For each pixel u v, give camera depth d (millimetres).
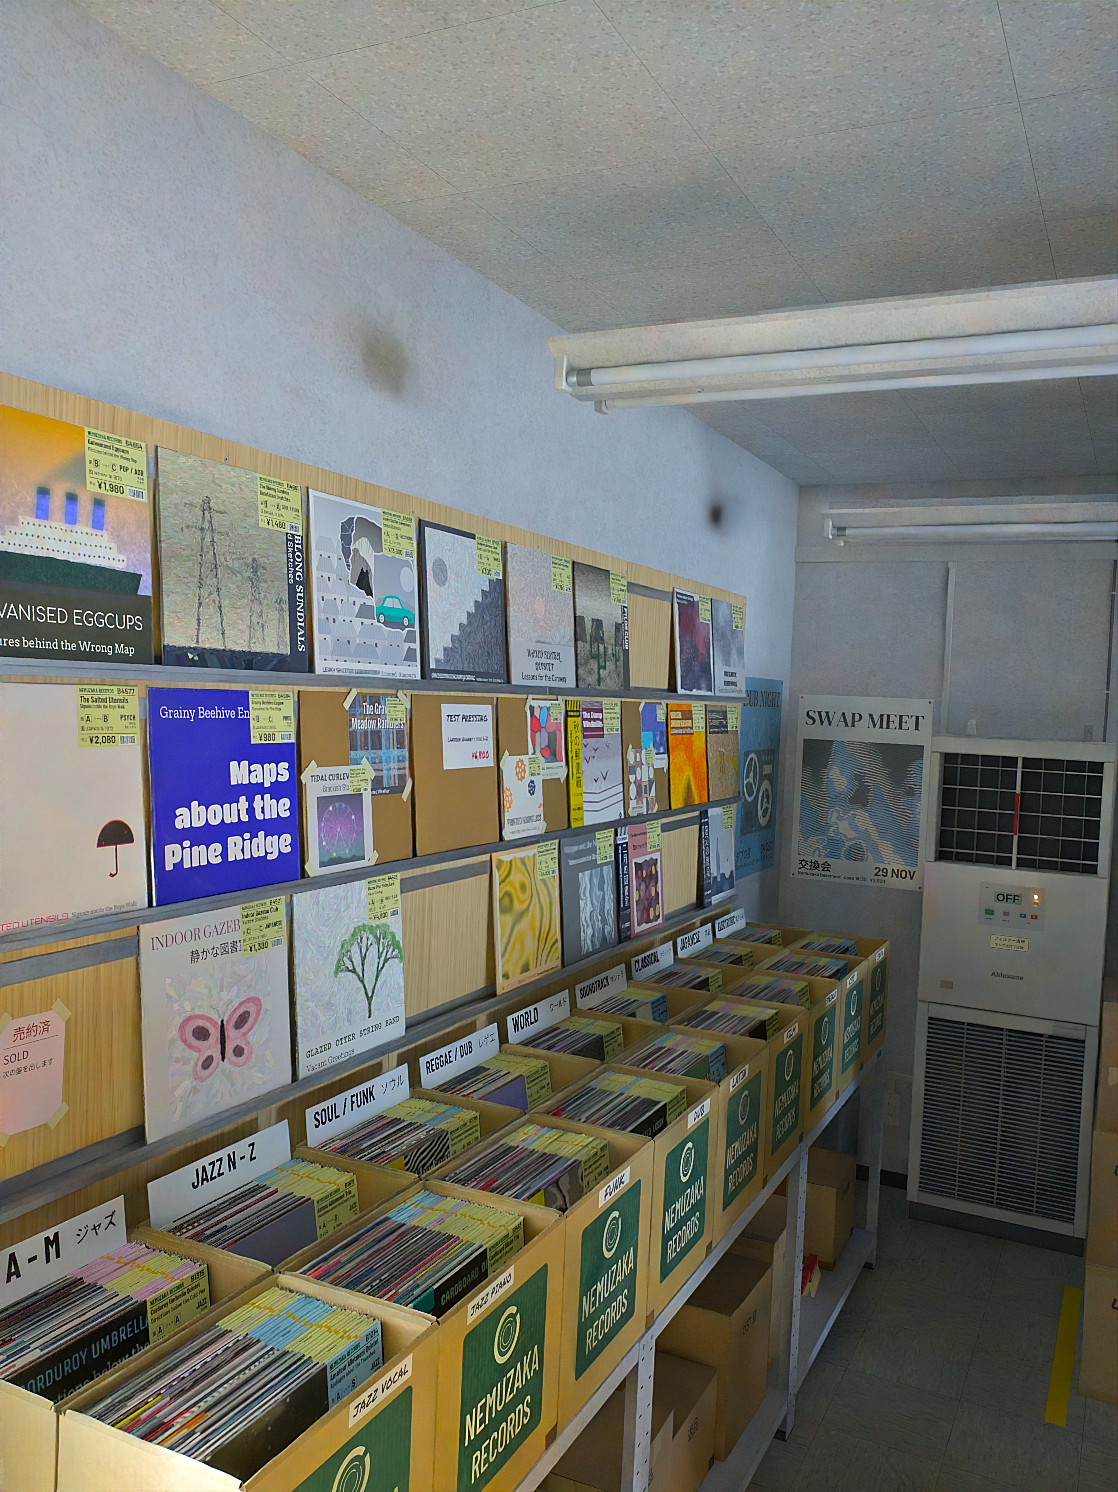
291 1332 1422
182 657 1704
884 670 4606
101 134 1599
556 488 2851
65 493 1529
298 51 1639
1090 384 3112
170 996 1742
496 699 2591
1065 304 1628
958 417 3525
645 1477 2093
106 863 1605
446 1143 2087
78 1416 1226
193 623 1726
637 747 3281
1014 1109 4211
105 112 1603
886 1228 4246
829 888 4709
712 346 1861
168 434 1700
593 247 2310
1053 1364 3404
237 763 1842
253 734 1877
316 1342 1402
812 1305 3460
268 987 1933
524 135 1857
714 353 1872
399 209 2167
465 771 2456
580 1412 1827
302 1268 1573
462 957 2521
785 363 1807
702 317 1936
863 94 1687
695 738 3694
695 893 3818
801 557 4717
